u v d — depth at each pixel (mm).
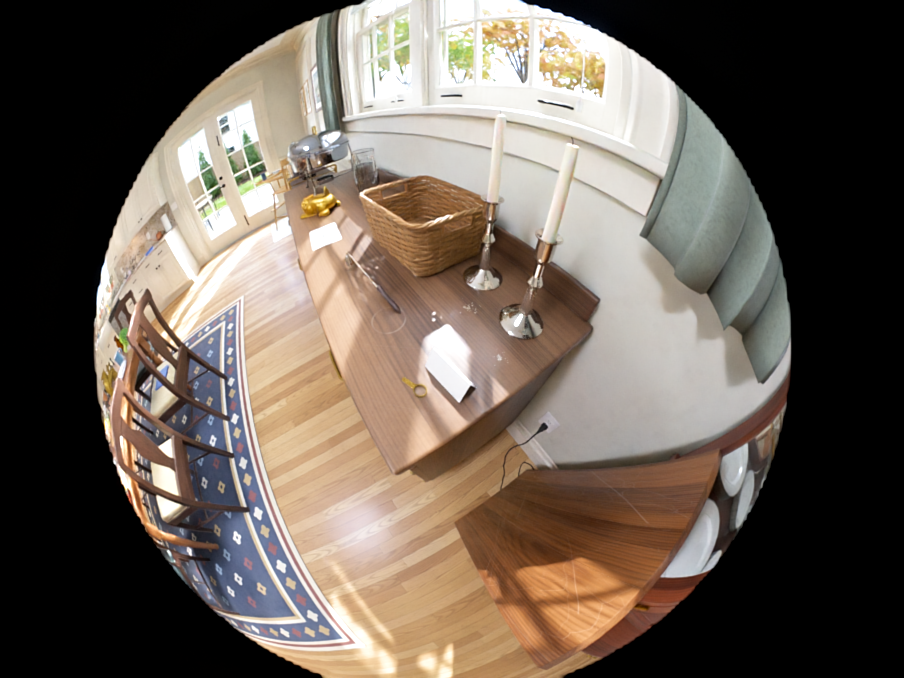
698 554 146
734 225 102
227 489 929
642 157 200
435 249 504
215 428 1147
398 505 1009
